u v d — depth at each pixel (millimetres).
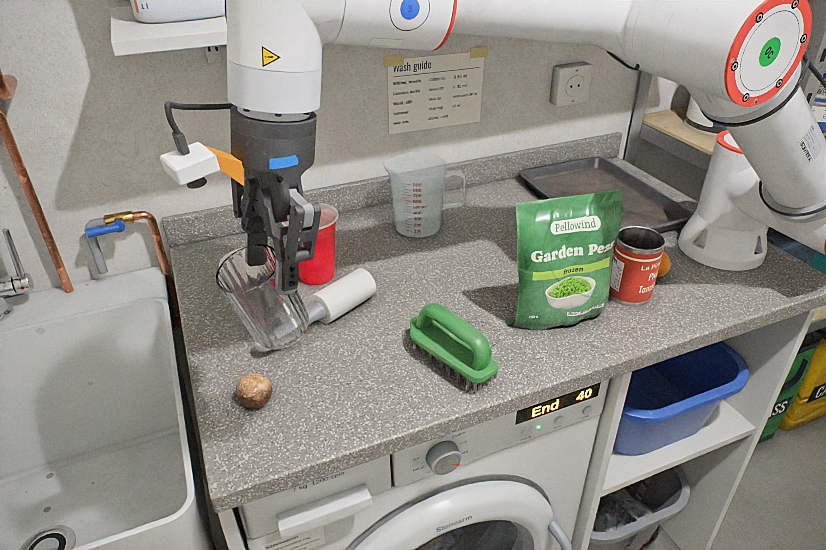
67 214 1083
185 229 1164
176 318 1236
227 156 526
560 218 859
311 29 488
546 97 1354
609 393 1013
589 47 1331
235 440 777
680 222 1181
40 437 1140
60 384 1107
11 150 964
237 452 761
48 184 1046
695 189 1707
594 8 713
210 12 855
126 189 1101
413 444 801
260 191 551
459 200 1321
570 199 863
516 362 892
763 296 1019
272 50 480
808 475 1789
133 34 787
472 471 978
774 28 626
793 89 695
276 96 497
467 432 910
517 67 1286
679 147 1354
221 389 853
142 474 1157
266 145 517
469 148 1343
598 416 1042
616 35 749
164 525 727
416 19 518
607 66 1375
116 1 949
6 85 878
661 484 1531
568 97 1342
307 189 1241
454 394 840
